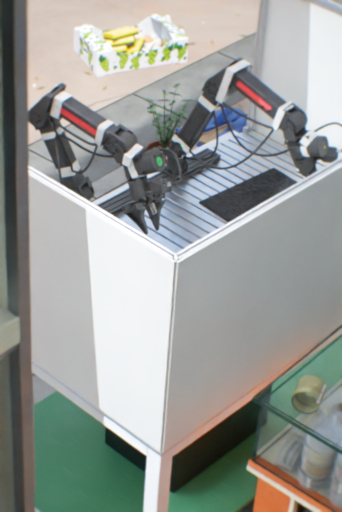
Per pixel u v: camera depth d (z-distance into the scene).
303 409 2.756
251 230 2.665
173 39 6.053
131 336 2.726
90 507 3.457
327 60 3.691
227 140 3.983
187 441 2.946
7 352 1.527
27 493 1.710
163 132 5.592
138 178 3.279
